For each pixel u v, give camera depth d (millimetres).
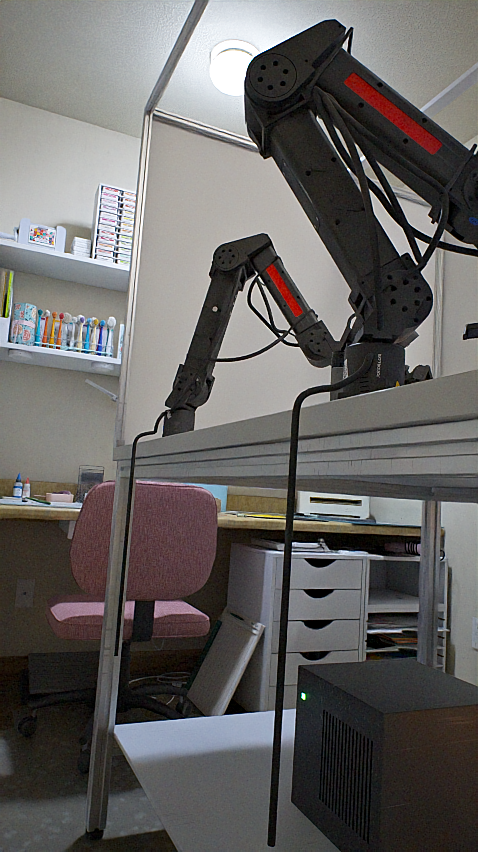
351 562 2330
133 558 1784
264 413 1692
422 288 599
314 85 642
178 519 1838
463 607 2443
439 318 1960
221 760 1297
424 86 2378
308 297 1781
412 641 2483
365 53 2225
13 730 1954
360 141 601
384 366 590
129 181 2824
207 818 1061
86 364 2507
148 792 1141
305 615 2234
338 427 583
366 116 627
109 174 2788
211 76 2287
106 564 1769
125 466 1419
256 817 1075
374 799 923
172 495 1828
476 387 426
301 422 650
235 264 1171
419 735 948
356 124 600
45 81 2499
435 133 623
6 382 2540
